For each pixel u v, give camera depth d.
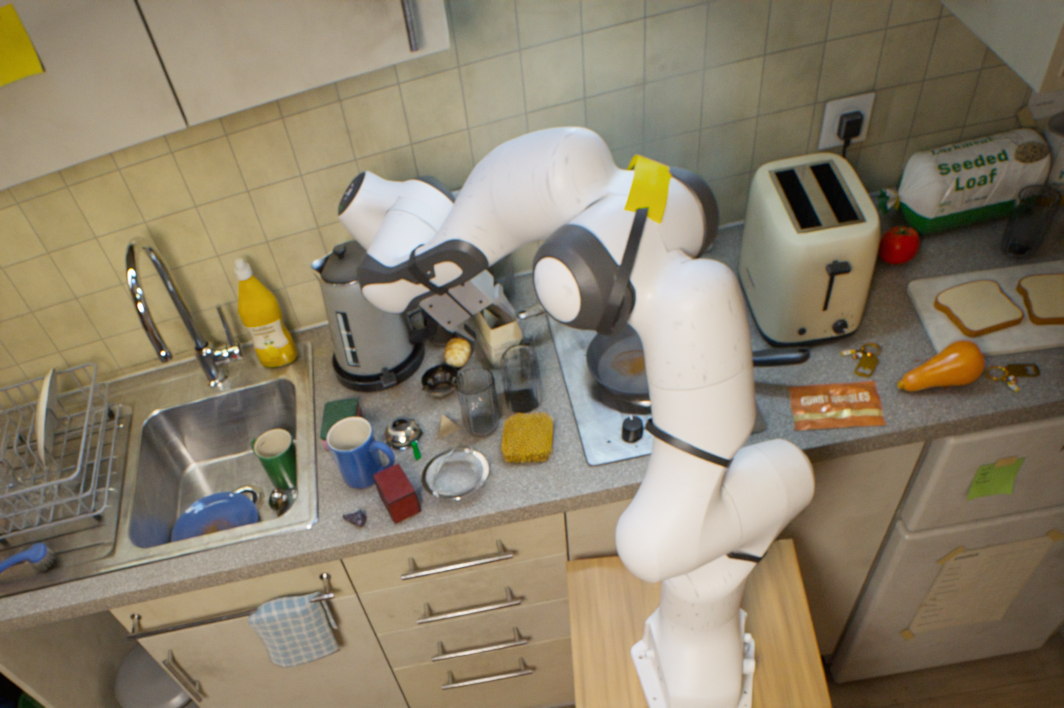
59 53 0.960
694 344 0.811
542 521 1.411
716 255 1.506
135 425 1.650
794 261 1.224
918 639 1.802
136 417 1.662
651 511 0.953
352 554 1.400
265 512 1.662
